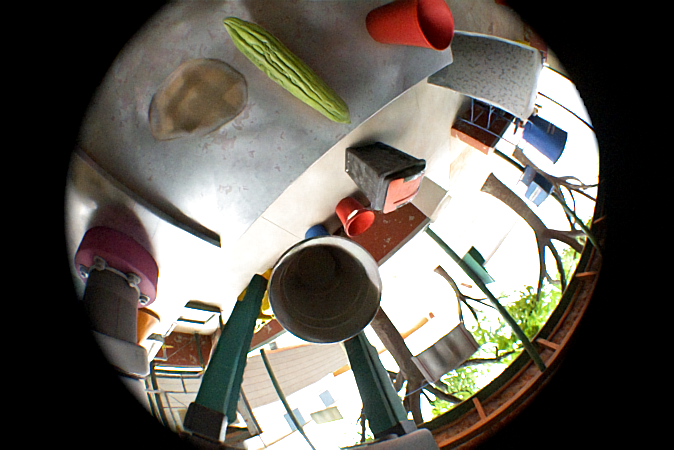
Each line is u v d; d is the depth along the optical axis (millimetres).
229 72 126
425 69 226
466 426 483
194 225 214
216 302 1558
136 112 86
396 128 1289
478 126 1379
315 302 161
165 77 88
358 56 176
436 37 122
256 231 1269
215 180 197
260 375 3563
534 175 921
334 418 884
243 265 1423
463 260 1128
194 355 1487
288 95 178
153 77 78
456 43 630
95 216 86
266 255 1493
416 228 1375
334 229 1740
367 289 129
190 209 197
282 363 4575
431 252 5358
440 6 81
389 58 192
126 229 132
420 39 110
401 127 1306
